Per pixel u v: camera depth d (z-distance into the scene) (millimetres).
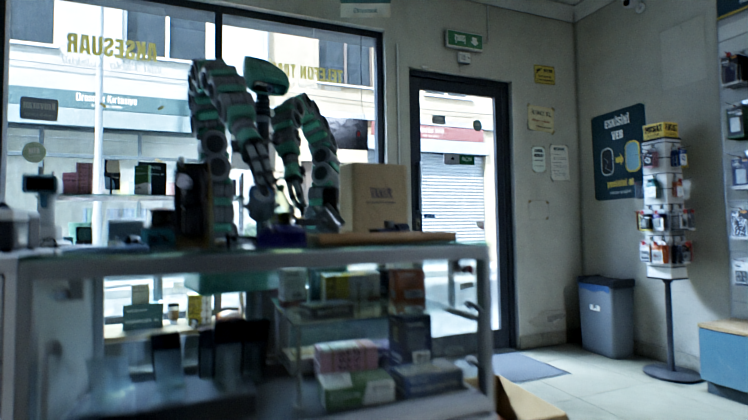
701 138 2923
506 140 3658
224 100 1068
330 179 1707
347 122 3105
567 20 3909
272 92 1654
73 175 2330
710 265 2866
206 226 923
